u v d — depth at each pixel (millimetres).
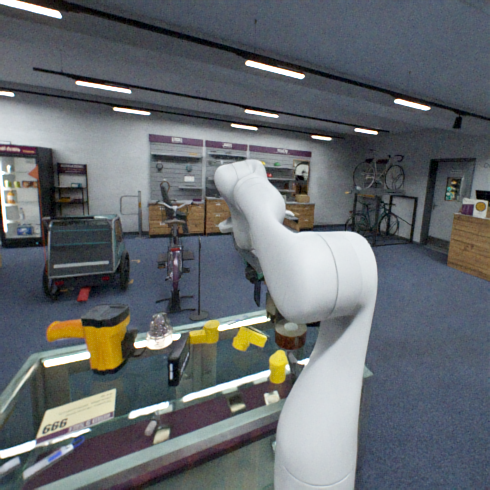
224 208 6051
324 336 304
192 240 5585
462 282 4223
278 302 254
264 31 2335
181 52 2367
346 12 1986
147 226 5794
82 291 2868
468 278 4419
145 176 5630
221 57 2521
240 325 968
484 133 4933
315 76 2989
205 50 2451
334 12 1995
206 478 953
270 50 2696
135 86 3327
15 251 4285
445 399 1925
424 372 2182
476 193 4827
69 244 2759
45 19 1947
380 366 2218
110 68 3535
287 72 2337
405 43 2380
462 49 2420
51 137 4859
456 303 3472
